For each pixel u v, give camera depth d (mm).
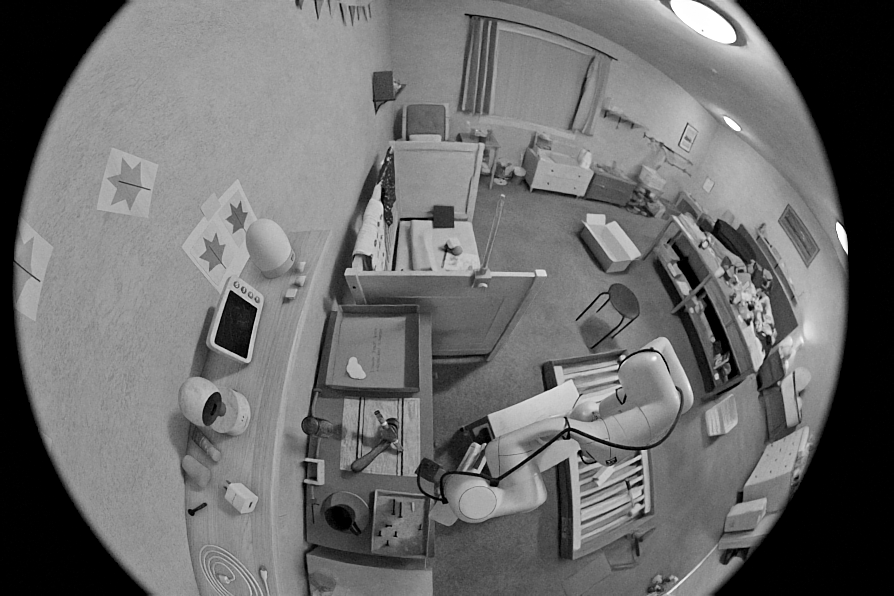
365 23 888
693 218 2654
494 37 1591
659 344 287
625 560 502
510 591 573
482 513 231
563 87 2076
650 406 226
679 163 2425
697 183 2471
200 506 138
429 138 2508
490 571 703
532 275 871
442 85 2202
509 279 881
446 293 956
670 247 1994
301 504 496
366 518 488
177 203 229
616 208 2998
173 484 132
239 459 216
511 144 2814
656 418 210
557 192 3055
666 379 230
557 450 685
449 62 1959
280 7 247
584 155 2478
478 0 1271
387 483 578
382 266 1234
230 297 303
